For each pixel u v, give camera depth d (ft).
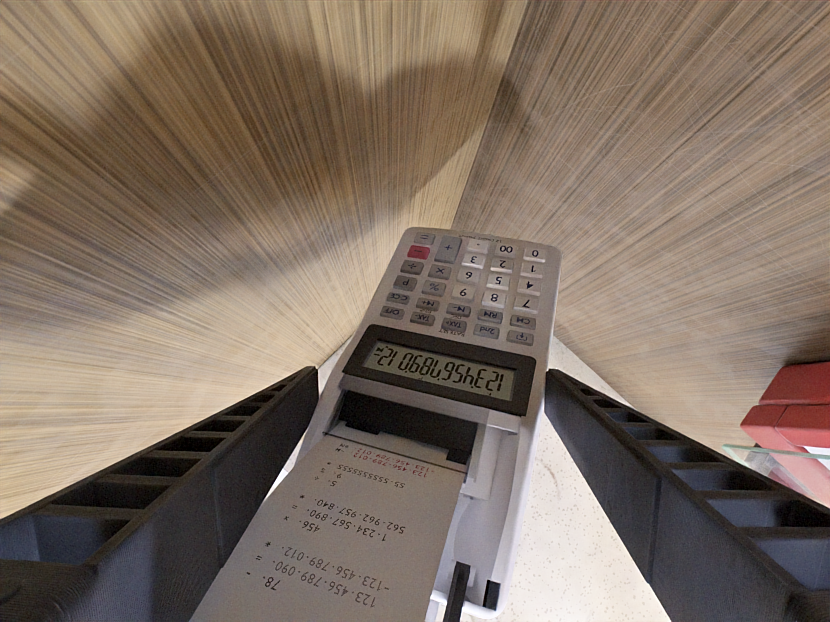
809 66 0.422
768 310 0.690
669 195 0.670
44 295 0.320
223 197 0.402
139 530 0.223
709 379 0.955
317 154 0.474
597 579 1.256
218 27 0.273
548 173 0.844
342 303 1.026
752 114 0.496
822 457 0.538
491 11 0.541
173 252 0.403
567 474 1.323
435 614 0.453
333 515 0.384
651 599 1.248
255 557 0.340
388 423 0.535
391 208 0.800
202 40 0.271
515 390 0.536
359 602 0.314
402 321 0.651
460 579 0.415
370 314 0.666
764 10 0.416
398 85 0.499
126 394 0.529
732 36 0.453
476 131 0.859
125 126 0.273
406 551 0.355
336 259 0.770
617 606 1.240
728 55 0.469
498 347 0.605
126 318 0.419
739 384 0.888
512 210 1.042
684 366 0.991
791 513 0.248
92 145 0.265
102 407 0.506
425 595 0.322
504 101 0.785
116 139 0.275
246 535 0.357
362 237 0.792
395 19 0.406
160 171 0.322
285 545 0.352
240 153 0.377
